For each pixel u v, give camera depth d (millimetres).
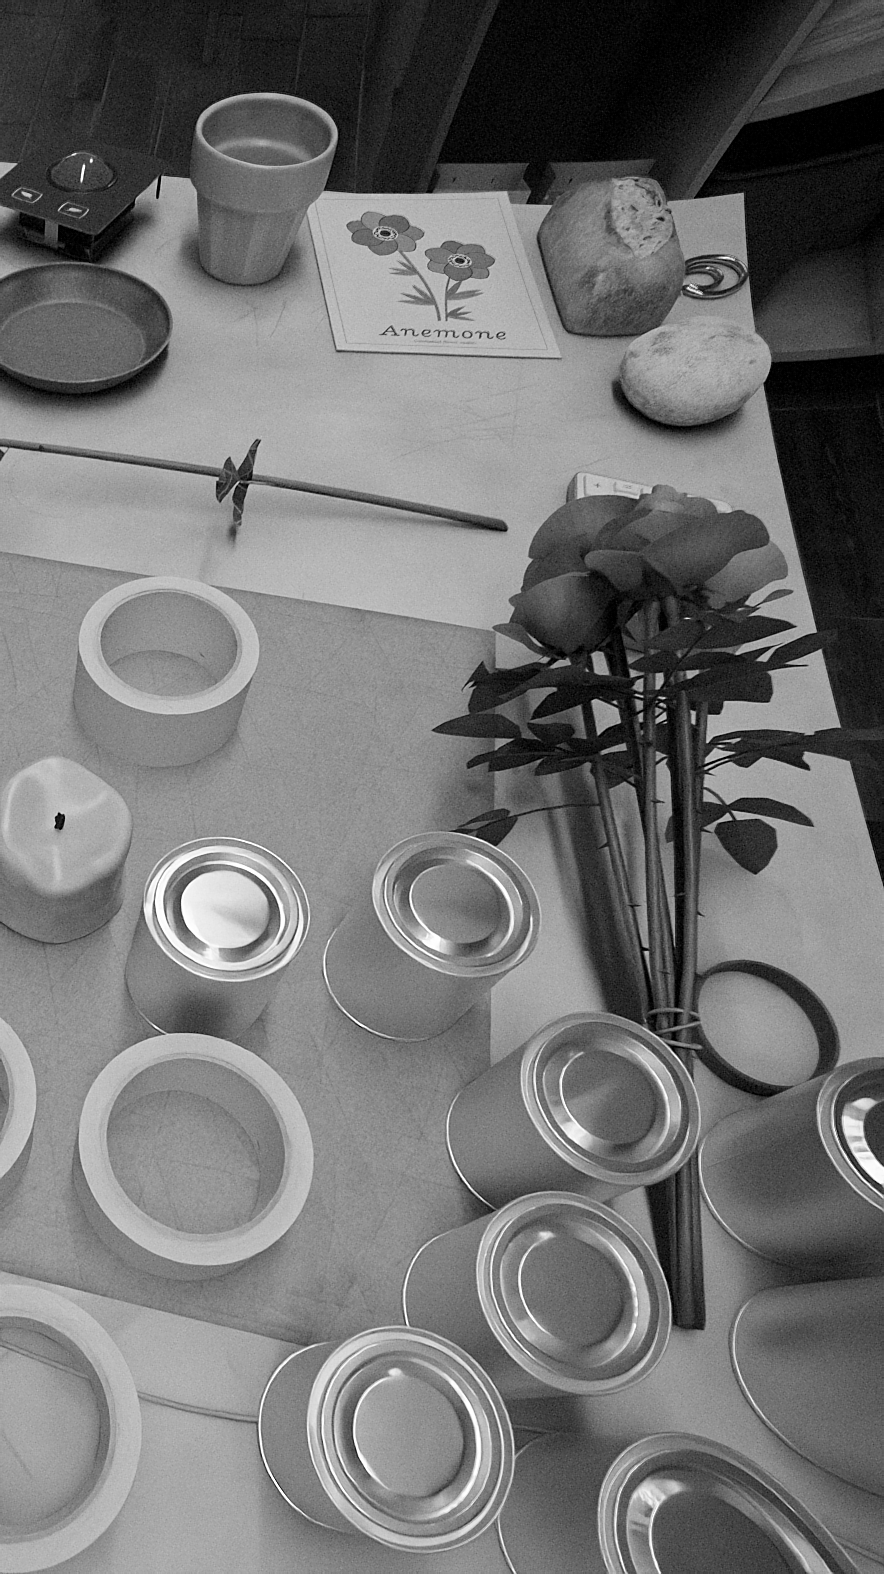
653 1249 461
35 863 475
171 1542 411
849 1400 387
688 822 454
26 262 814
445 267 806
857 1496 420
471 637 628
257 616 638
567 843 560
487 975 436
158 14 2824
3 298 767
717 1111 490
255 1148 482
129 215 839
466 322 773
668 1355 441
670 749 472
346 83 2647
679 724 457
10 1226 469
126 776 583
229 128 761
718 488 689
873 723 1680
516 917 452
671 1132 407
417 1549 340
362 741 593
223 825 567
